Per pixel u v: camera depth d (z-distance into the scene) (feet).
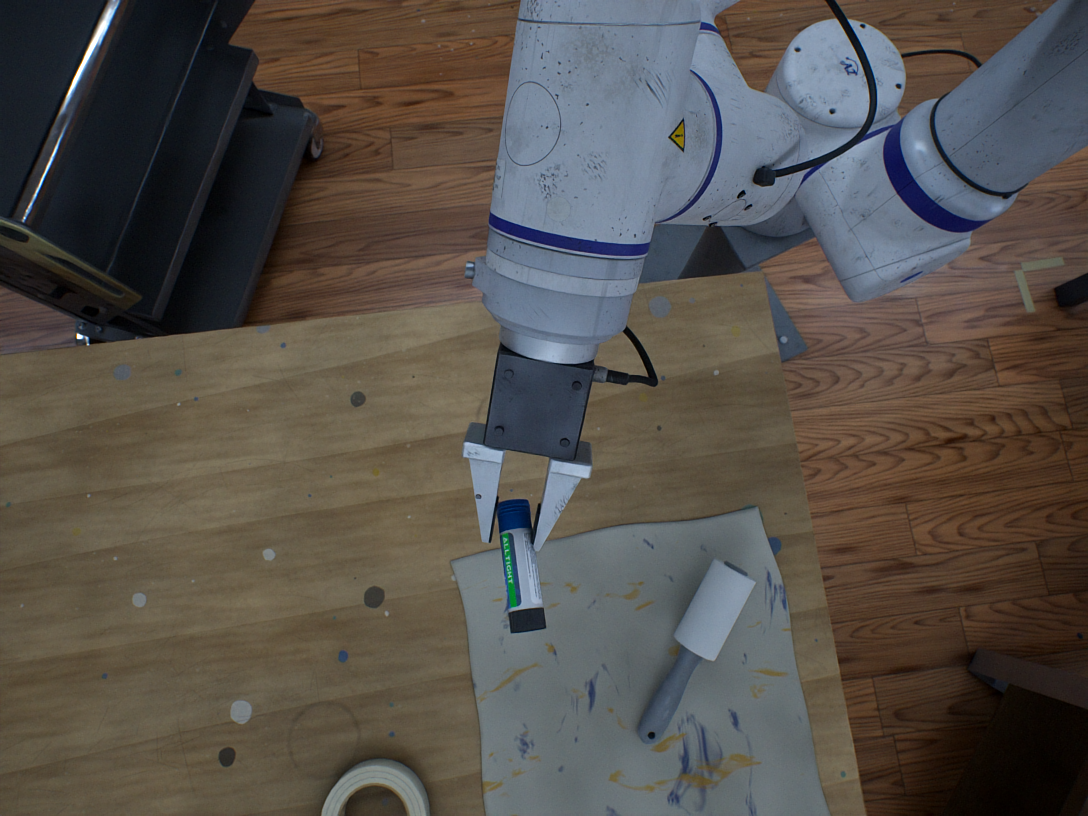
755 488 2.705
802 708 2.533
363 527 2.665
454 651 2.573
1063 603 5.334
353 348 2.812
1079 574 5.381
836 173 2.755
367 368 2.795
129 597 2.605
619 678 2.554
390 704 2.533
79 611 2.593
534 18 1.123
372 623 2.592
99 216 4.164
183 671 2.552
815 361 5.727
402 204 5.996
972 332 5.788
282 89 6.225
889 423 5.622
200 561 2.634
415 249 5.910
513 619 1.548
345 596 2.611
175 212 4.707
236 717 2.520
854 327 5.790
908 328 5.792
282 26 6.363
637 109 1.130
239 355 2.803
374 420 2.751
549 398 1.400
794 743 2.508
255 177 5.600
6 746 2.495
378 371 2.793
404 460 2.719
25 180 2.969
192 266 5.438
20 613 2.591
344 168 6.065
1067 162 6.125
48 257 3.376
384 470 2.711
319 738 2.507
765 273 5.885
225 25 4.638
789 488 2.705
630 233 1.233
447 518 2.674
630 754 2.499
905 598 5.336
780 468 2.721
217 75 4.929
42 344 5.717
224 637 2.577
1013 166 2.224
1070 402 5.668
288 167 5.469
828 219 2.831
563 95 1.120
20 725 2.510
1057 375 5.715
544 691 2.543
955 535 5.438
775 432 2.751
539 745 2.504
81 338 5.358
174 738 2.504
